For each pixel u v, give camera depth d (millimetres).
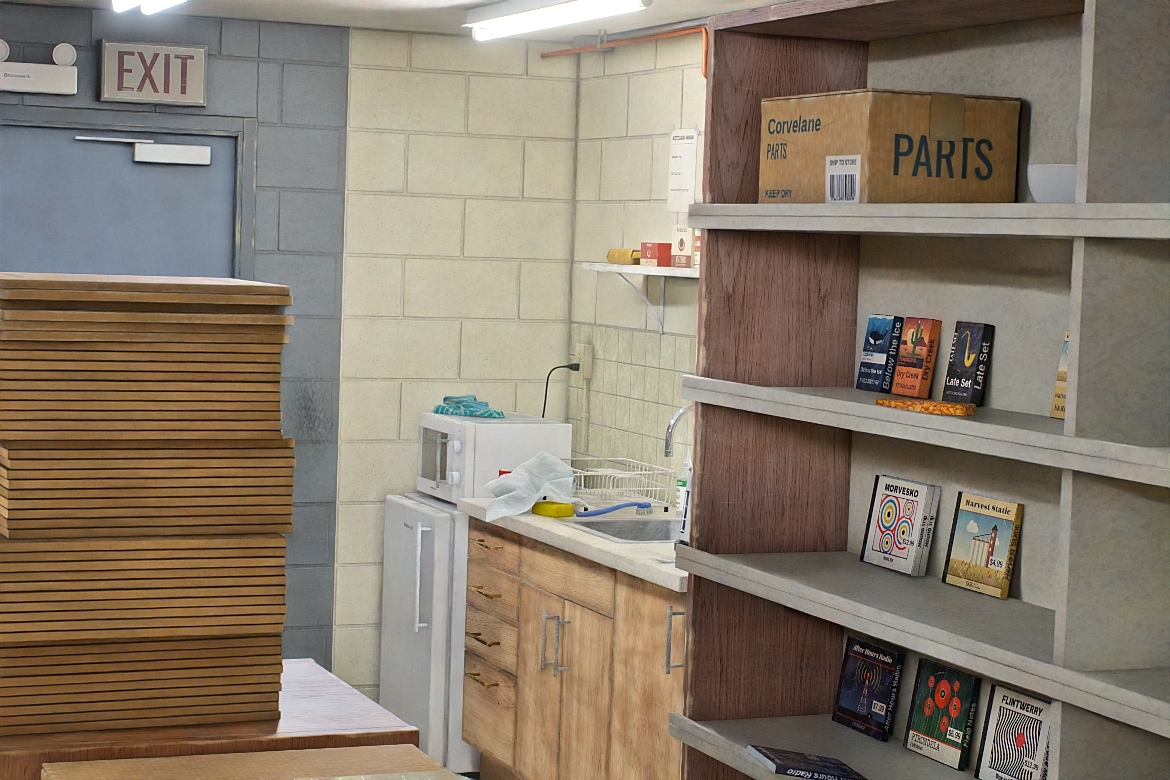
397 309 7454
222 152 7220
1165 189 2421
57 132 7015
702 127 6757
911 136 2825
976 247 3011
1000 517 2928
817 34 3194
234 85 7191
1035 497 2880
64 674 2540
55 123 6974
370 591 7486
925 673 3095
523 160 7592
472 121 7509
